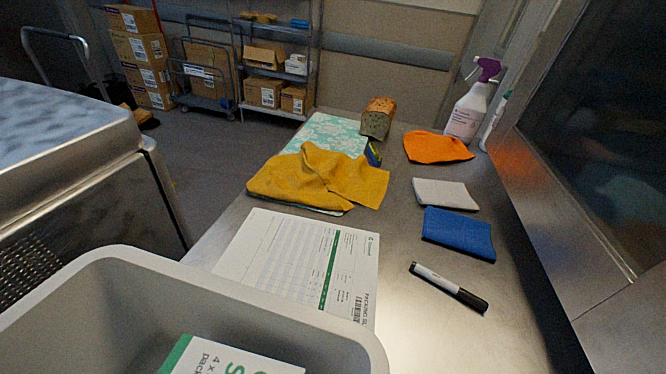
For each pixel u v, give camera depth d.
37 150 0.468
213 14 2.484
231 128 2.629
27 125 0.528
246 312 0.232
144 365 0.310
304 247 0.480
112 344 0.274
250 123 2.767
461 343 0.377
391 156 0.793
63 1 2.569
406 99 2.538
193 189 1.843
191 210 1.682
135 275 0.251
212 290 0.226
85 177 0.543
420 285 0.446
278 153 0.730
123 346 0.289
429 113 2.566
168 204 0.797
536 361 0.370
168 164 2.037
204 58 2.579
